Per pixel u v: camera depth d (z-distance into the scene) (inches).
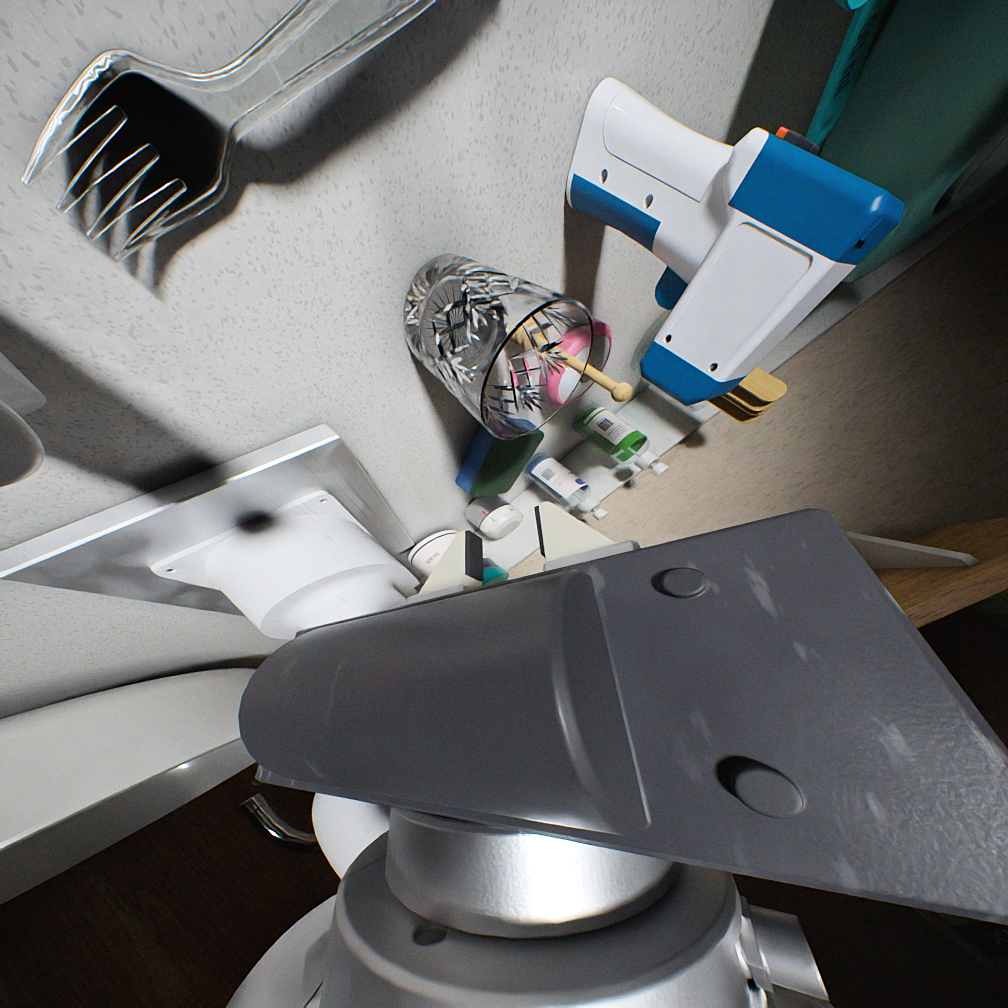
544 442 14.77
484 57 4.31
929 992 16.48
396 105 4.23
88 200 3.60
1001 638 13.77
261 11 3.26
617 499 17.61
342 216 4.83
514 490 17.62
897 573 12.31
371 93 4.05
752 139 4.45
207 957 17.67
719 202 5.09
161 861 19.33
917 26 6.38
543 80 4.80
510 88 4.68
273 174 4.15
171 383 5.38
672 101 5.98
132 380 5.08
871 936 16.91
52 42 2.87
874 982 17.18
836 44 6.79
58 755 8.48
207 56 3.30
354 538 9.30
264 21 3.31
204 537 7.78
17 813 7.48
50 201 3.48
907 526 14.16
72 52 2.95
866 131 7.75
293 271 5.05
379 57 3.86
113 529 6.38
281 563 7.86
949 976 16.11
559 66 4.77
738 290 5.50
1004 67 6.19
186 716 10.68
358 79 3.91
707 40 5.50
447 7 3.83
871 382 13.85
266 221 4.46
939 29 6.26
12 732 8.57
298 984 2.59
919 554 11.18
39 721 8.97
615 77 5.23
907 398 13.58
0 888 12.79
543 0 4.18
